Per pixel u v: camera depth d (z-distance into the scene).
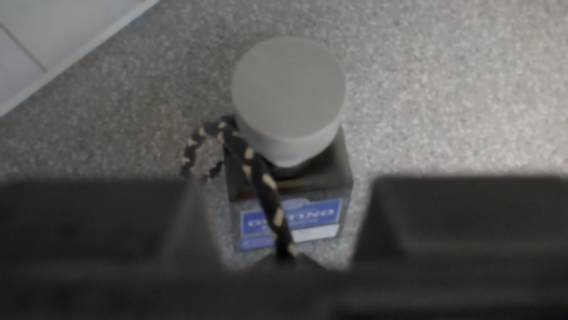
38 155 0.317
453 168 0.322
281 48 0.144
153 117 0.330
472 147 0.328
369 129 0.331
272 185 0.134
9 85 0.316
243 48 0.353
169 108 0.333
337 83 0.140
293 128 0.134
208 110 0.333
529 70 0.353
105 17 0.339
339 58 0.352
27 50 0.306
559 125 0.337
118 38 0.353
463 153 0.327
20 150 0.318
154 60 0.347
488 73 0.351
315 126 0.135
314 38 0.358
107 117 0.329
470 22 0.368
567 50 0.361
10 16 0.278
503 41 0.362
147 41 0.353
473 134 0.332
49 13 0.298
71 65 0.343
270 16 0.364
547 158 0.327
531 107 0.342
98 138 0.323
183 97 0.336
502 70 0.353
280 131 0.134
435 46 0.359
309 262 0.118
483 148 0.328
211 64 0.347
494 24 0.368
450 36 0.363
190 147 0.194
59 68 0.338
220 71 0.345
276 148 0.141
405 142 0.328
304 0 0.371
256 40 0.356
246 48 0.353
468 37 0.363
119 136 0.324
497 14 0.372
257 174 0.133
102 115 0.329
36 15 0.292
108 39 0.352
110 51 0.348
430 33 0.363
